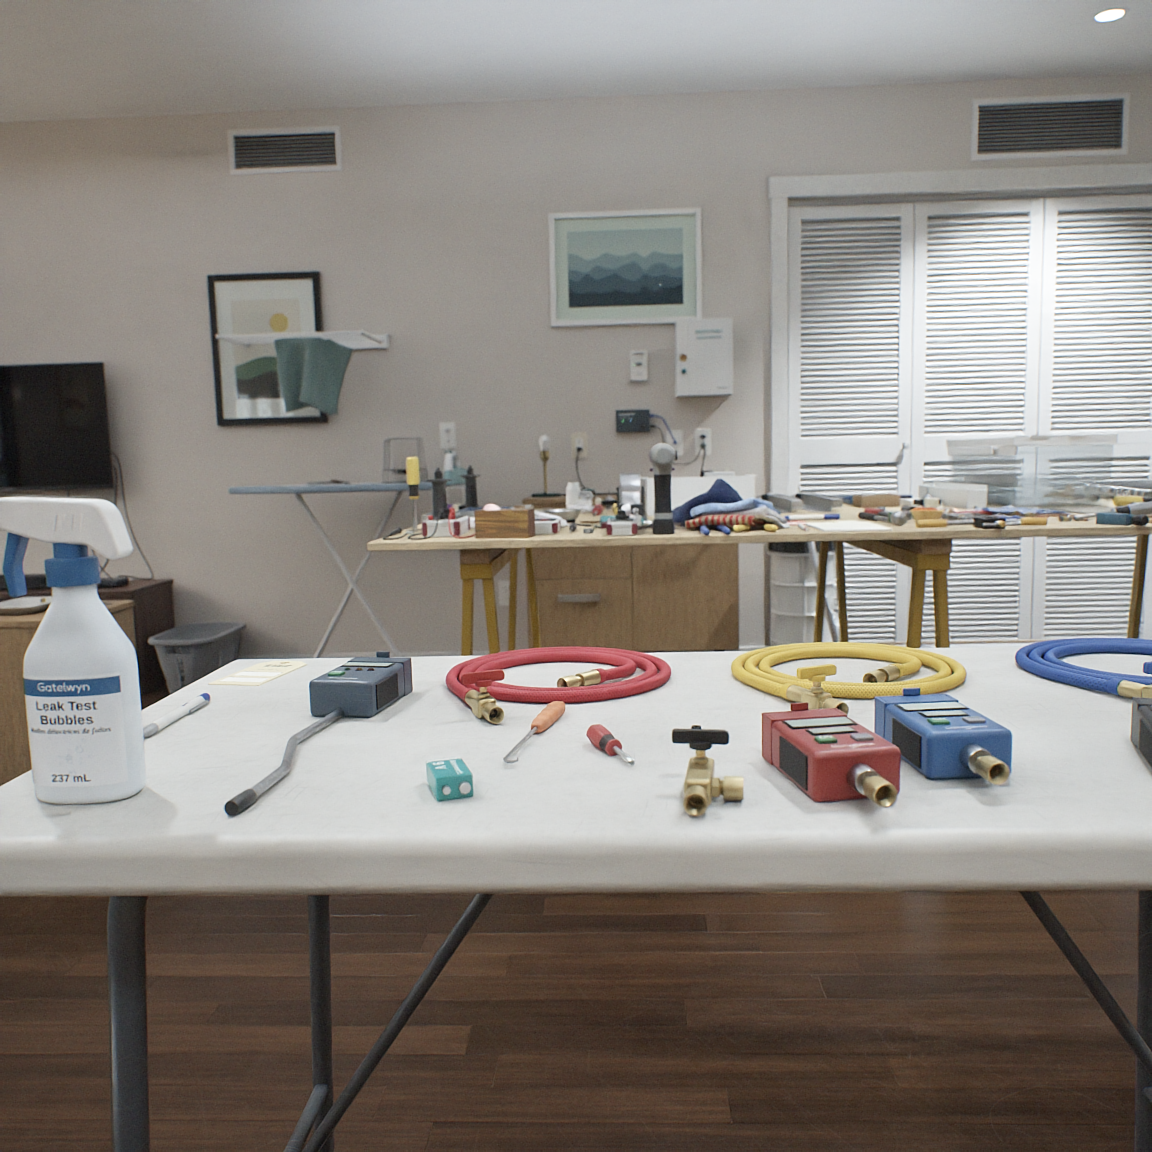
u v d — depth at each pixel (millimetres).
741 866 605
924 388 4353
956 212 4257
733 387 4358
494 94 4181
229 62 3778
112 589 4201
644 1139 1414
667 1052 1618
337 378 4259
